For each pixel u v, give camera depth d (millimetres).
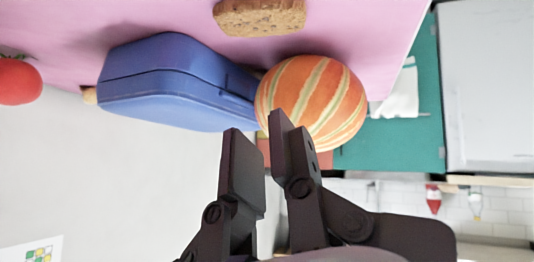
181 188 854
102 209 583
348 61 326
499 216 1537
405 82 1229
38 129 467
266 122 297
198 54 281
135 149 676
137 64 273
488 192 1572
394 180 1245
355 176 1304
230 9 212
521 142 1105
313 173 114
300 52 307
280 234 1935
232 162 126
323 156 1352
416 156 1216
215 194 1062
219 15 219
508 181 1076
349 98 267
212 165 1044
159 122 373
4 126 421
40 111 470
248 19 219
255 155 149
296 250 88
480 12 1231
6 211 422
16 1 229
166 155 788
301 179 105
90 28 270
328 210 96
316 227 89
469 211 1587
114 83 286
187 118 334
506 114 1137
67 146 514
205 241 109
